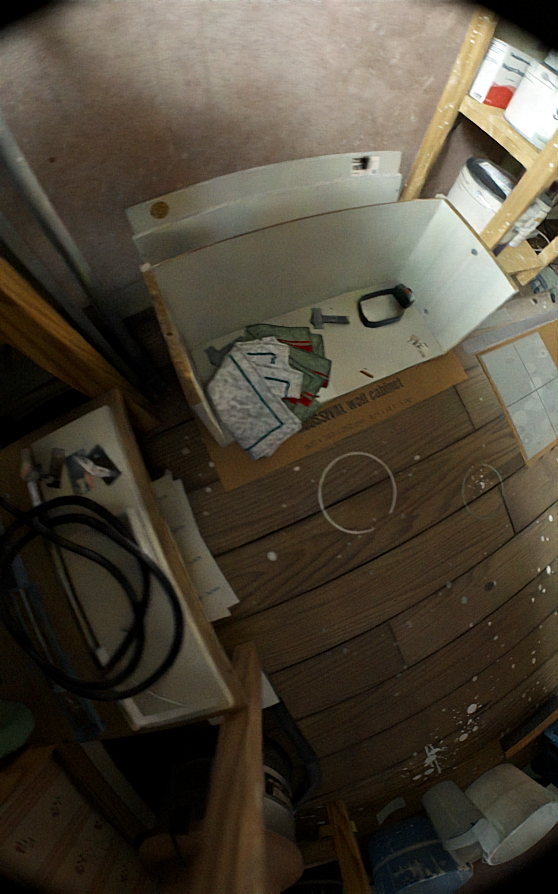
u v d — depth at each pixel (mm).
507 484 642
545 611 586
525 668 562
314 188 495
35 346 270
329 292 666
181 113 299
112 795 412
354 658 583
